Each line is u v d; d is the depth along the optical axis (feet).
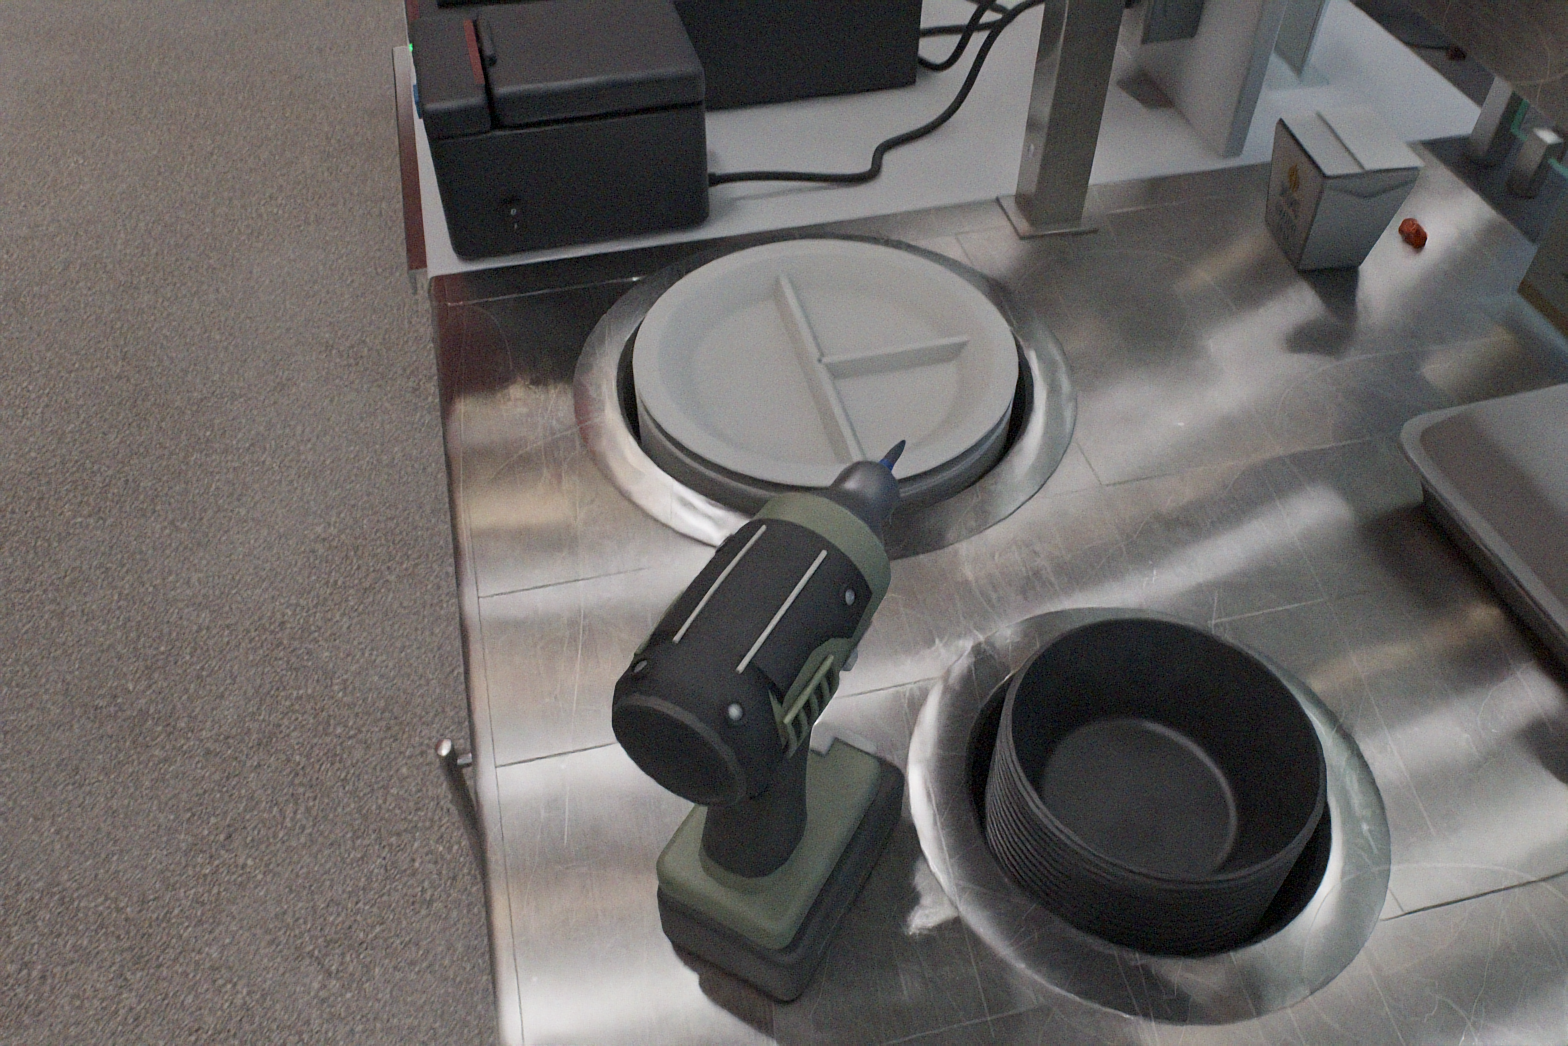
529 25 3.085
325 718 5.635
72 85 9.499
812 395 2.801
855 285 3.058
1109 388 2.852
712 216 3.313
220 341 7.439
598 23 3.094
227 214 8.341
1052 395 2.817
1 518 6.457
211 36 10.046
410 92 4.158
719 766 1.352
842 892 1.884
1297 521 2.574
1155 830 2.137
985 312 2.908
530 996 1.897
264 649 5.895
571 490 2.623
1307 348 2.953
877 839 1.971
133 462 6.741
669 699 1.340
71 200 8.444
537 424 2.761
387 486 6.628
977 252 3.209
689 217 3.223
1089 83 2.999
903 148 3.549
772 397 2.801
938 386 2.830
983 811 2.233
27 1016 4.721
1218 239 3.253
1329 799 2.115
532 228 3.128
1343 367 2.907
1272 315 3.038
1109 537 2.541
